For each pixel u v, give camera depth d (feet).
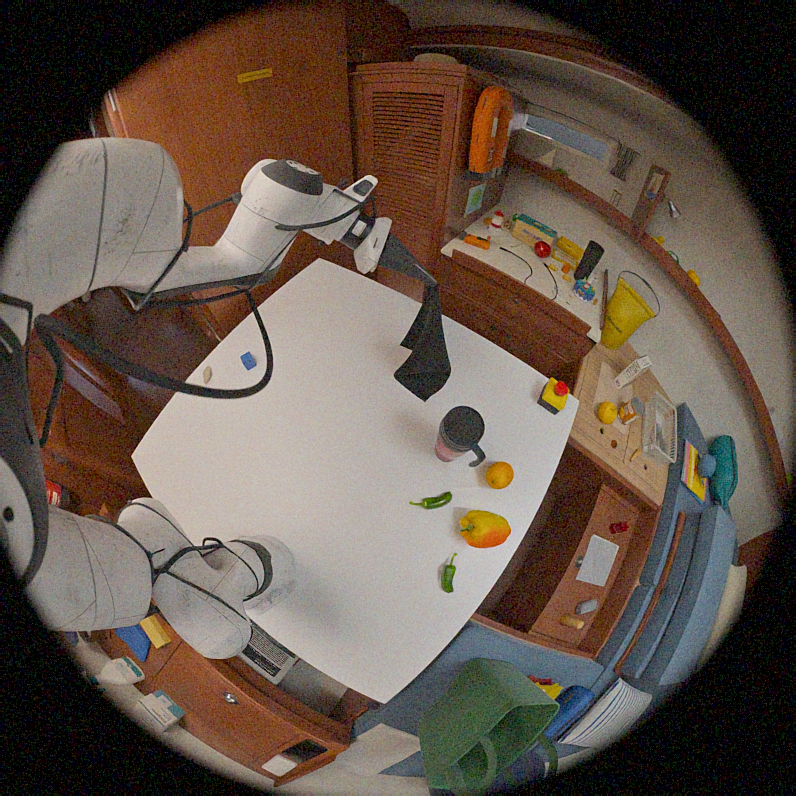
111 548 0.381
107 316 6.731
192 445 2.139
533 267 3.380
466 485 2.044
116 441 3.246
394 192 3.091
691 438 2.430
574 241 3.718
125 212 0.234
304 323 2.728
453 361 2.531
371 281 2.999
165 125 0.742
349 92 1.841
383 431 2.238
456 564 1.773
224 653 0.561
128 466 3.121
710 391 2.302
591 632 1.951
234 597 0.820
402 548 1.837
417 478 2.073
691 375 2.639
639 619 1.421
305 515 1.933
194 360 5.558
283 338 2.648
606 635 1.657
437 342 1.958
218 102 0.925
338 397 2.366
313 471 2.087
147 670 0.844
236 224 0.836
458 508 1.966
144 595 0.408
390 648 1.457
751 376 1.191
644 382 3.258
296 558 1.778
